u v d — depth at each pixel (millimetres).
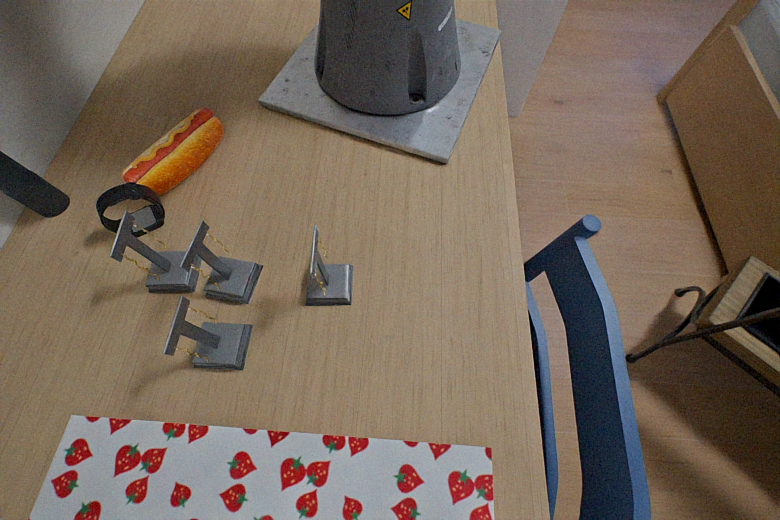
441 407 378
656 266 1284
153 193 441
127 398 379
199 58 603
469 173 507
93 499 337
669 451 1037
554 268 465
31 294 426
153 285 416
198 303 423
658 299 1231
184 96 565
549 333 1178
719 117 1313
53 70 508
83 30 551
